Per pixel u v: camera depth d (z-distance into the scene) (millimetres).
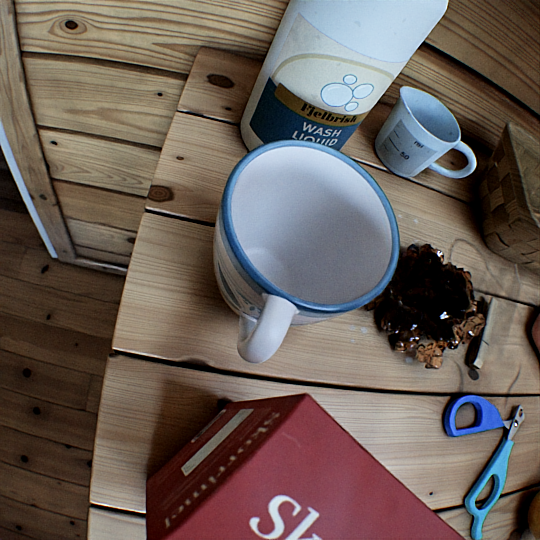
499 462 262
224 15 304
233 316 252
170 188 271
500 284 345
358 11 164
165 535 91
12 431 721
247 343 153
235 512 98
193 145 290
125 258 875
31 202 647
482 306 323
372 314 284
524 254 336
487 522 247
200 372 232
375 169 341
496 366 306
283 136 265
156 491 151
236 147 301
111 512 183
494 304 314
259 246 264
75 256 871
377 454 245
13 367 778
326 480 110
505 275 352
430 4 154
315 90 220
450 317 272
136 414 211
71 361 834
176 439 212
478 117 374
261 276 155
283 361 251
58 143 492
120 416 207
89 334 873
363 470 114
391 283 300
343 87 213
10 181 931
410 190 346
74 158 526
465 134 405
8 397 747
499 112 358
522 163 362
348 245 222
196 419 221
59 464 733
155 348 229
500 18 249
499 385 300
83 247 841
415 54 317
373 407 257
